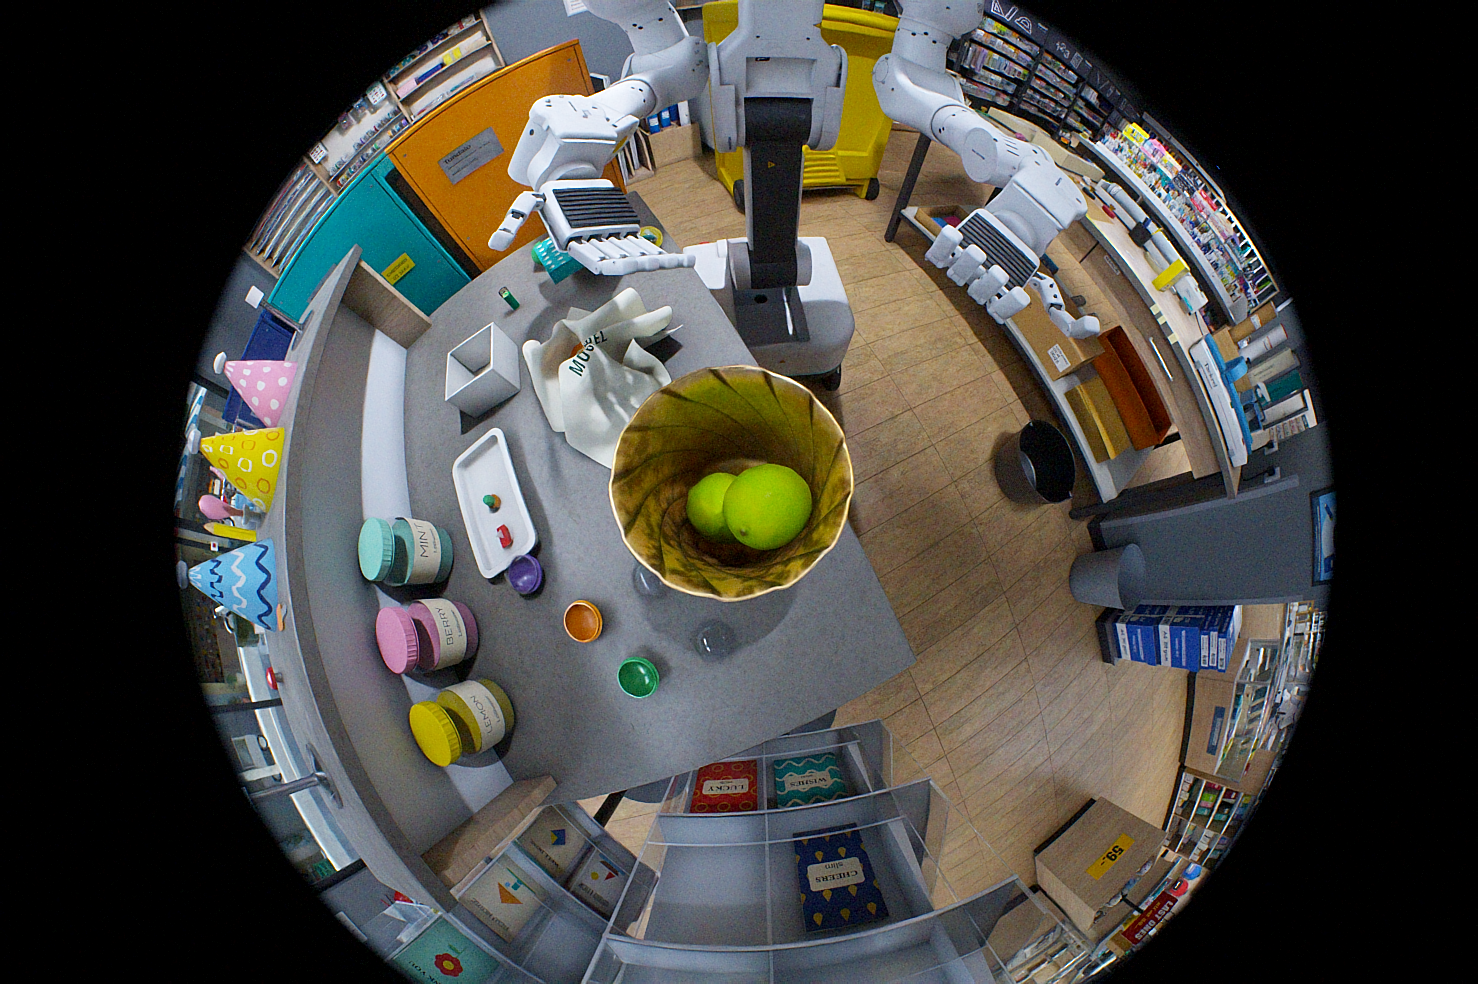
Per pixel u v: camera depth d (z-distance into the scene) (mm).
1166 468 1267
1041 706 1115
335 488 235
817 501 275
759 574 256
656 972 118
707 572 265
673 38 147
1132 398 926
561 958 187
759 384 256
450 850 144
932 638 1176
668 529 304
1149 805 873
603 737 349
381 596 278
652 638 366
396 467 375
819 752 574
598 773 341
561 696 355
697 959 130
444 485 393
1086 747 1059
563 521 384
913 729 1127
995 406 1300
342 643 186
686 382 248
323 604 176
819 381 1311
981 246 195
